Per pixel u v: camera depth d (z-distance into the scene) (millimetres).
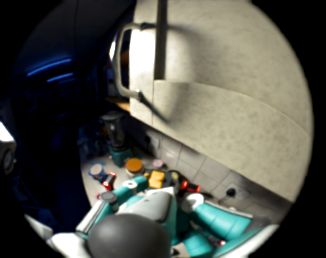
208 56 59
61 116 1700
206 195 421
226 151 67
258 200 147
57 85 4207
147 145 744
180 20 54
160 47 91
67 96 5340
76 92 5867
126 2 246
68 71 1917
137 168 499
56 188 749
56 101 4655
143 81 126
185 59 77
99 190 424
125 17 465
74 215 526
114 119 478
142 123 743
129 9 325
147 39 91
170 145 570
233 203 278
